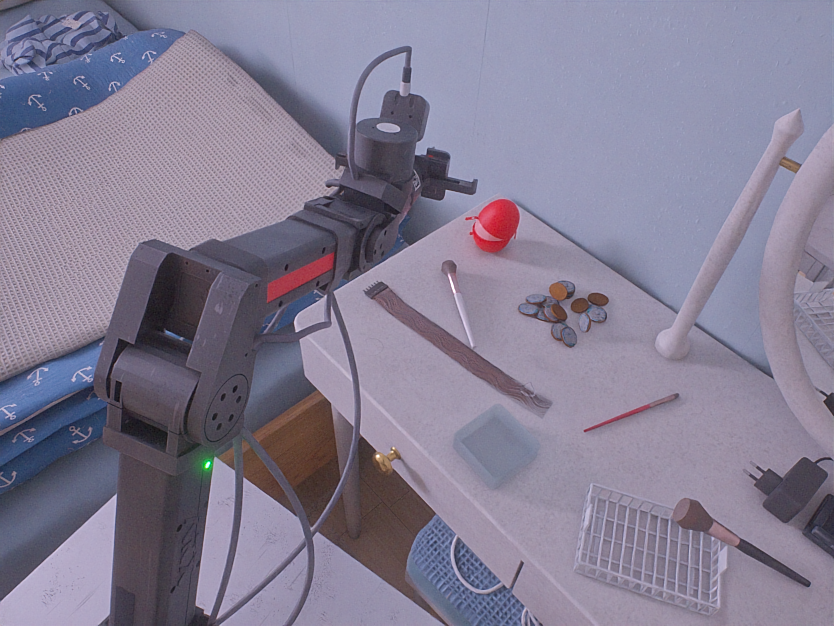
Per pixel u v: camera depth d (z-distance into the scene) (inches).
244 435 19.49
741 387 34.36
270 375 44.87
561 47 35.12
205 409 16.52
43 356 40.76
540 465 30.99
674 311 38.43
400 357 34.71
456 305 37.21
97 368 17.27
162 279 17.97
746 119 29.63
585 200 39.28
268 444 46.44
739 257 33.42
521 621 37.27
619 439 32.06
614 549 28.54
